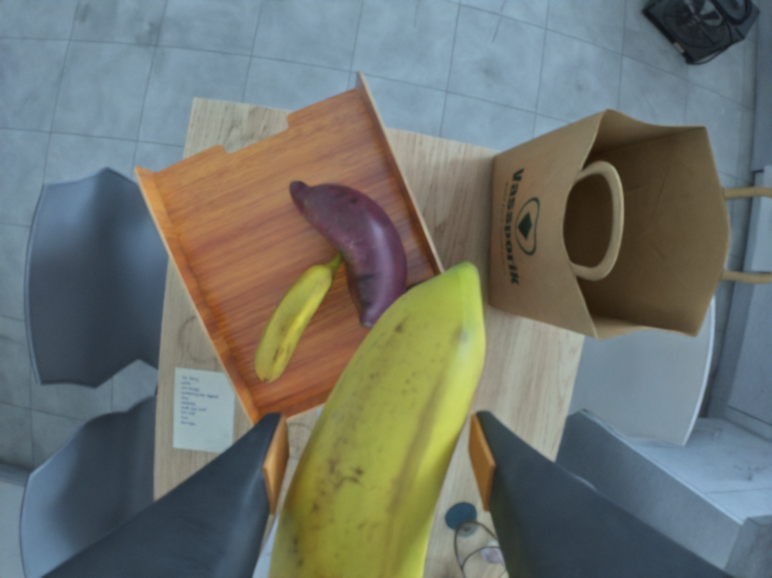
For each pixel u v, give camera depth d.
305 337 0.494
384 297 0.426
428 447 0.092
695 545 0.855
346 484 0.087
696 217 0.488
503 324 0.767
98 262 0.792
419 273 0.500
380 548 0.083
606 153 0.622
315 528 0.085
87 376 0.757
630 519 0.068
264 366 0.442
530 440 0.801
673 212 0.523
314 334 0.495
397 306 0.111
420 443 0.091
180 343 0.706
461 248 0.742
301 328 0.423
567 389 0.797
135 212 0.869
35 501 0.677
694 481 0.959
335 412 0.098
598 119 0.411
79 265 0.734
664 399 0.855
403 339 0.101
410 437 0.091
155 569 0.059
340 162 0.476
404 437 0.091
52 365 0.663
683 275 0.504
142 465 1.005
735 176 1.604
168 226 0.451
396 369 0.097
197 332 0.707
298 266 0.484
